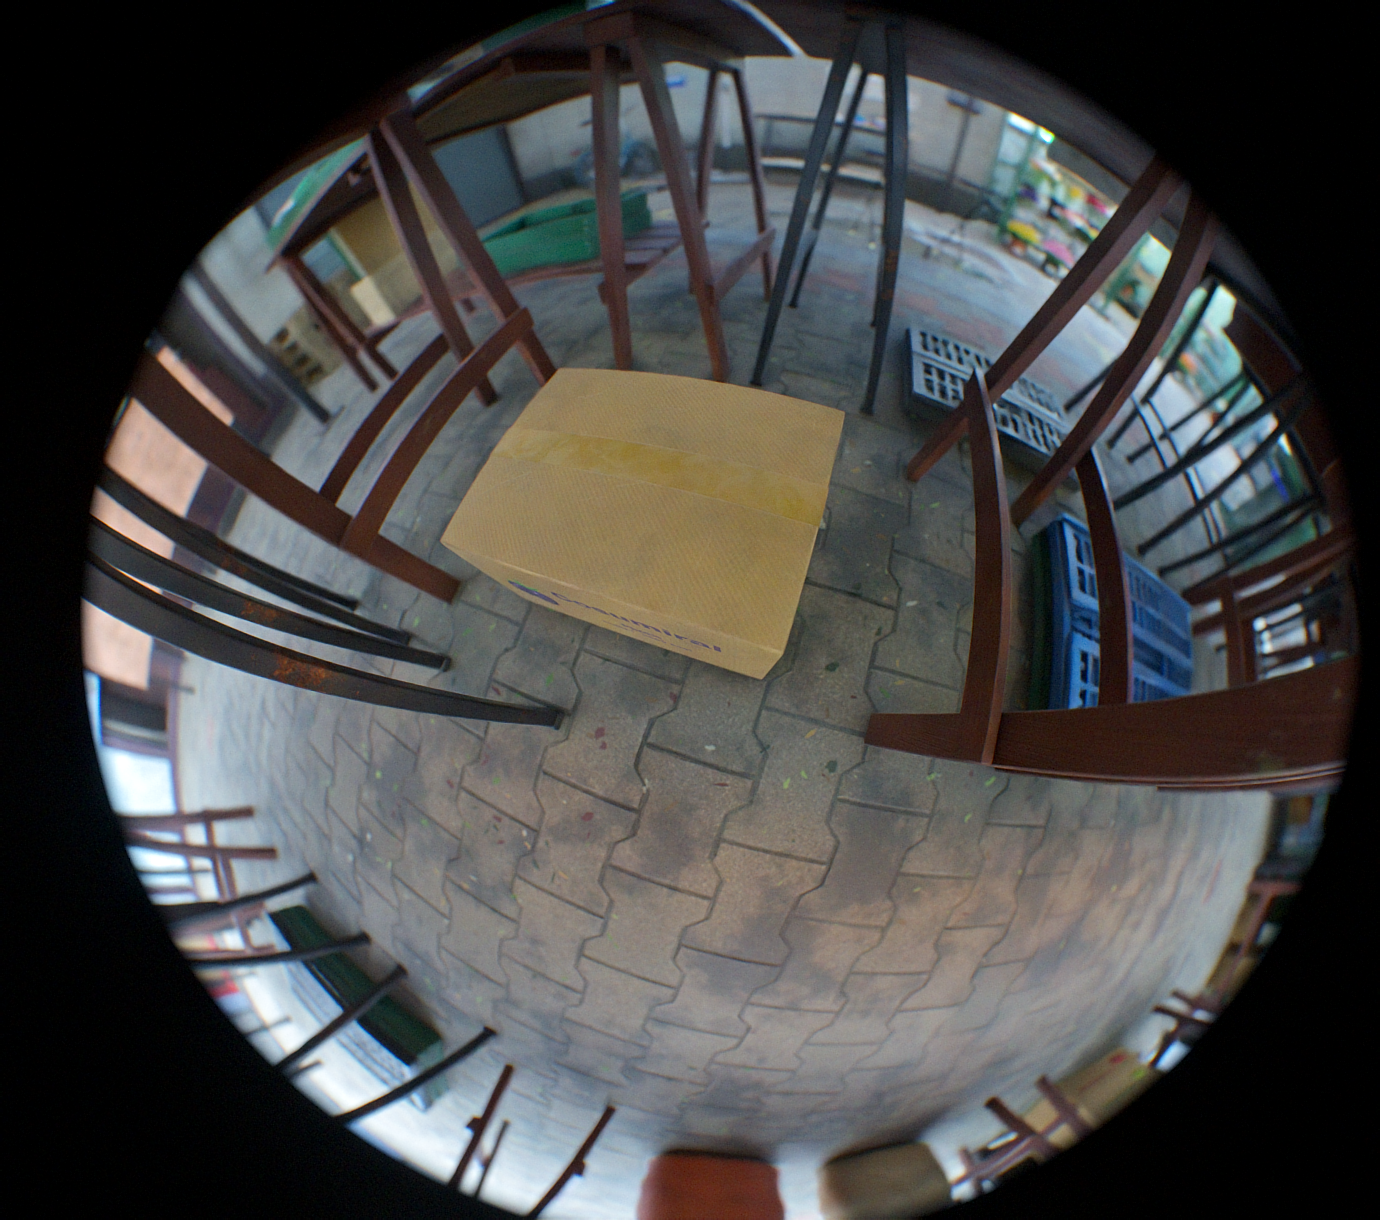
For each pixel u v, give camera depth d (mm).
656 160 1868
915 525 572
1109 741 134
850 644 519
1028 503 510
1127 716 126
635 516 334
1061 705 389
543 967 371
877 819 446
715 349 581
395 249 380
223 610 106
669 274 870
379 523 365
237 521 764
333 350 930
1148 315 113
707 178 443
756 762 476
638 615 339
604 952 388
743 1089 273
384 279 416
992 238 1465
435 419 396
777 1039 325
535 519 338
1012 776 447
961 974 340
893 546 562
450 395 401
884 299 395
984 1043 250
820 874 426
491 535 335
